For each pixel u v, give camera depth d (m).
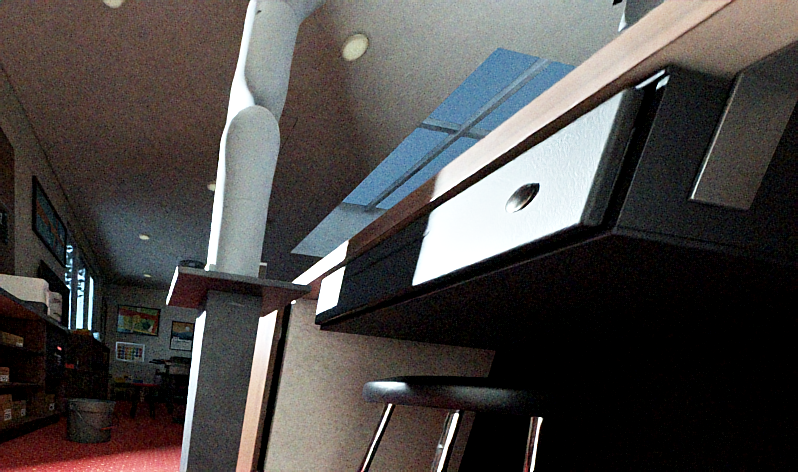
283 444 0.851
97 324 6.335
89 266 5.352
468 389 0.478
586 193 0.228
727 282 0.282
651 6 0.378
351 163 2.786
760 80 0.208
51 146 2.907
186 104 2.349
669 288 0.305
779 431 0.552
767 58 0.198
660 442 0.681
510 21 1.681
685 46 0.197
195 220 3.974
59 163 3.131
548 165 0.253
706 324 0.397
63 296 3.701
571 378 0.837
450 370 0.850
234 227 0.550
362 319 0.521
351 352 0.812
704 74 0.207
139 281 6.582
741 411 0.590
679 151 0.216
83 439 2.037
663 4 0.198
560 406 0.452
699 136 0.215
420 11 1.673
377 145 2.567
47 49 2.041
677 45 0.197
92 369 5.083
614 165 0.221
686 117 0.212
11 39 1.999
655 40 0.200
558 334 0.505
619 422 0.743
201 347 0.584
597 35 1.708
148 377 7.443
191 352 7.410
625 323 0.421
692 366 0.649
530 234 0.261
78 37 1.952
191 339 7.337
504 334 0.536
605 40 1.727
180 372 3.358
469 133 3.180
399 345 0.821
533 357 0.927
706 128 0.215
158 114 2.458
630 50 0.210
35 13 1.842
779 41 0.190
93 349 5.016
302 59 1.963
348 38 1.818
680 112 0.211
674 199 0.224
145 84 2.220
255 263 0.576
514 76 2.657
